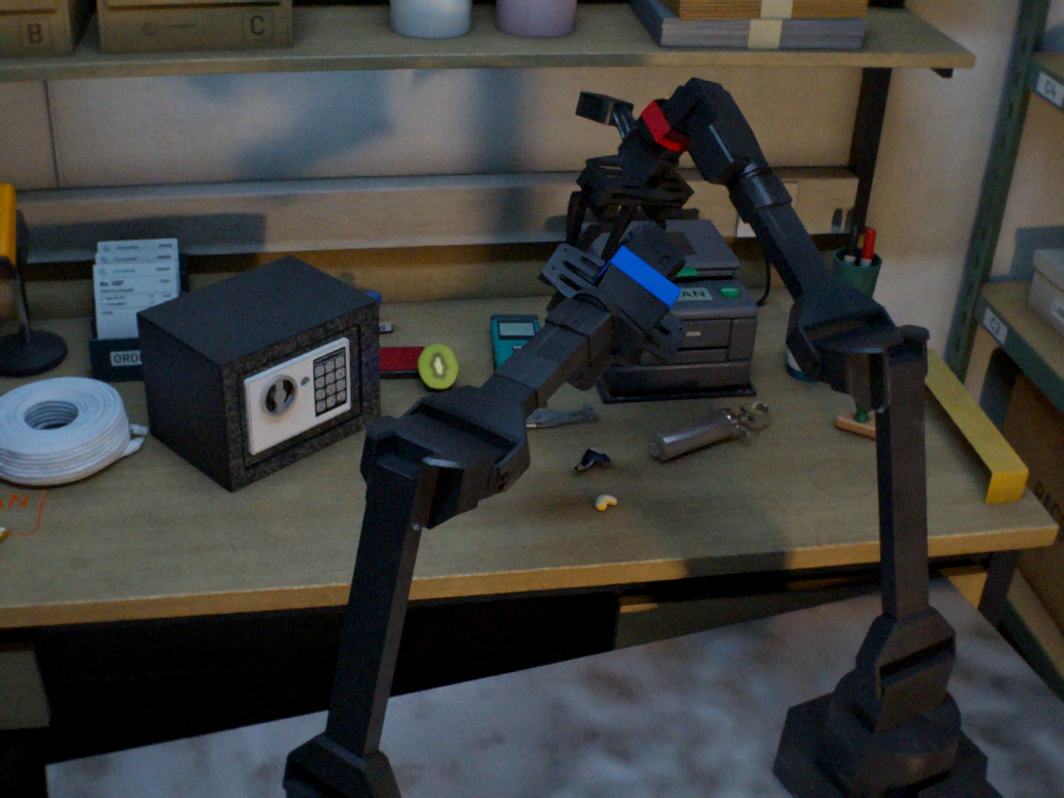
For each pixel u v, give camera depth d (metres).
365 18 1.662
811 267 1.232
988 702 1.389
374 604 1.002
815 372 1.185
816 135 1.958
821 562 1.520
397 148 1.855
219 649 2.269
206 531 1.478
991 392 2.273
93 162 1.785
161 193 1.790
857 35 1.638
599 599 1.613
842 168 1.982
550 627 2.374
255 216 1.818
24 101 1.724
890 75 1.890
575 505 1.554
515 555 1.470
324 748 1.047
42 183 1.787
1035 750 1.331
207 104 1.773
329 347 1.560
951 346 2.174
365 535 0.997
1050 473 1.993
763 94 1.909
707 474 1.620
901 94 1.947
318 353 1.551
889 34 1.722
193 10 1.502
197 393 1.509
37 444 1.508
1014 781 1.294
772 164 1.971
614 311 1.131
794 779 1.277
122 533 1.467
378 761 1.042
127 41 1.505
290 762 1.075
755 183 1.261
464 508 0.976
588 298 1.131
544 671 1.403
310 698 2.176
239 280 1.625
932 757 1.217
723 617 1.555
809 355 1.181
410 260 1.925
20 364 1.735
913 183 2.030
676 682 1.398
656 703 1.371
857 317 1.215
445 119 1.846
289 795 1.076
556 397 1.754
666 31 1.602
